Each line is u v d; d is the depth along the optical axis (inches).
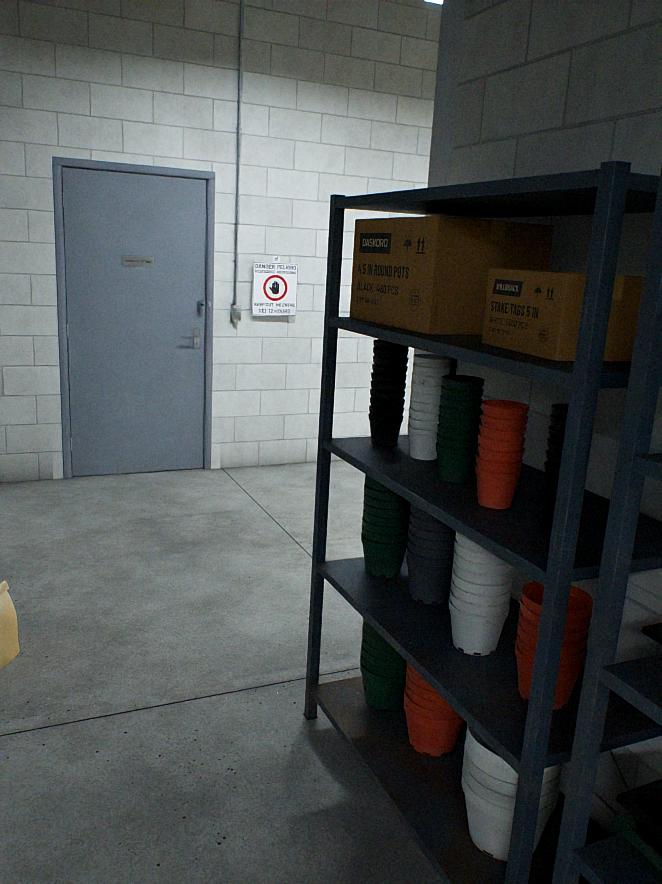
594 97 78.95
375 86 219.83
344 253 228.86
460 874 75.52
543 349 63.23
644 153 73.38
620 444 51.10
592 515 73.33
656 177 53.64
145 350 212.63
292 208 218.95
